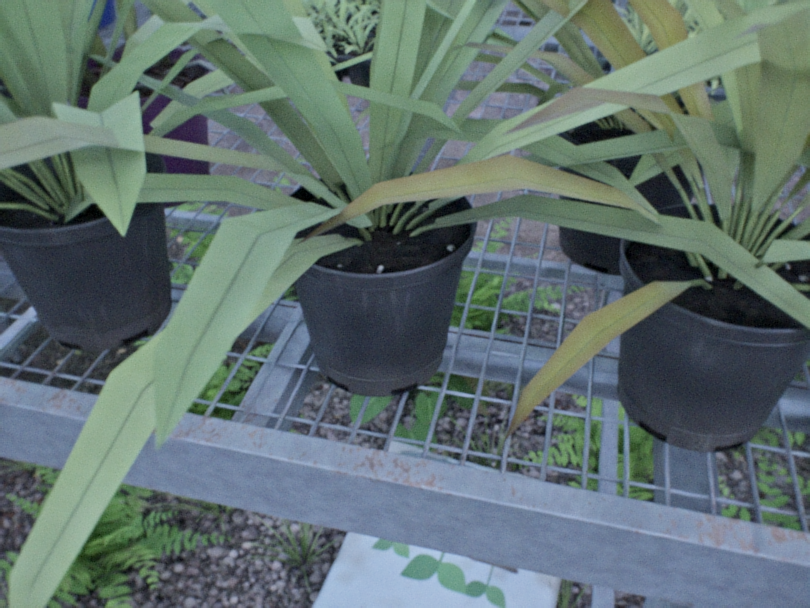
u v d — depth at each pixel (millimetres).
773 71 293
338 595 1142
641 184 549
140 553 1309
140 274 519
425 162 449
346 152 401
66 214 506
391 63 443
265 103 452
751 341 389
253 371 1553
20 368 529
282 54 320
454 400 1617
